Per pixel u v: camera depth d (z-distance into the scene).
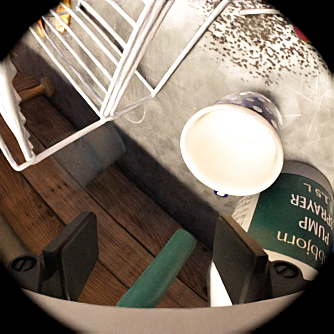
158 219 0.457
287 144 0.193
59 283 0.056
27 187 0.381
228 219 0.087
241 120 0.205
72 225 0.074
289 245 0.118
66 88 0.427
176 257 0.144
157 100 0.275
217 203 0.330
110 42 0.248
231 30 0.161
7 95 0.069
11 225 0.326
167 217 0.469
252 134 0.206
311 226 0.128
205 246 0.501
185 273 0.404
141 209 0.455
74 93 0.416
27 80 0.494
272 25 0.136
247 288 0.060
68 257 0.061
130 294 0.122
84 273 0.075
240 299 0.060
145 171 0.423
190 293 0.383
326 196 0.156
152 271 0.135
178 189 0.382
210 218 0.372
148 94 0.279
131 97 0.306
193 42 0.185
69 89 0.420
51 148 0.163
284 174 0.183
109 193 0.449
